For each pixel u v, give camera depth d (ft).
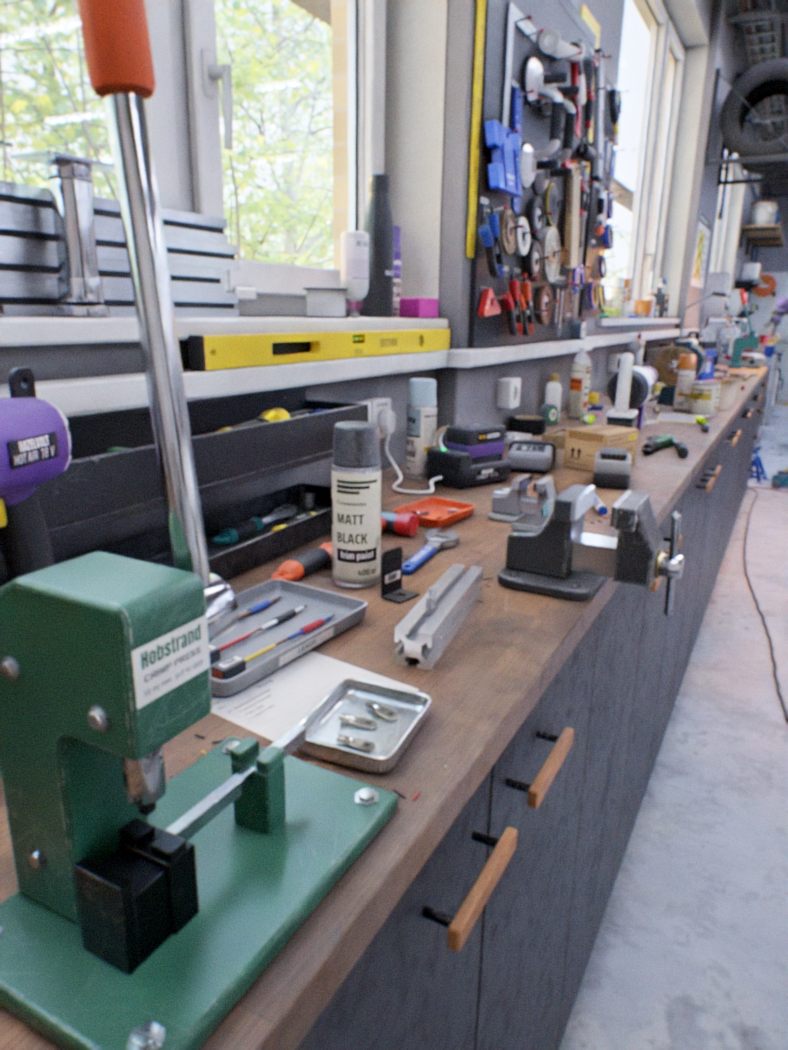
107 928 1.263
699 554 8.354
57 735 1.248
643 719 5.793
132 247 1.176
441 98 5.658
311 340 4.278
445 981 2.194
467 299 6.112
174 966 1.289
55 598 1.160
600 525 4.206
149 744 1.180
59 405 2.855
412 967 1.923
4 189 2.910
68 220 2.971
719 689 8.749
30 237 3.031
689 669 9.234
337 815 1.681
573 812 3.668
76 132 22.223
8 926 1.366
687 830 6.338
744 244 29.085
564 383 9.073
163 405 1.231
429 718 2.176
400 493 4.875
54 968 1.281
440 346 5.828
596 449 5.580
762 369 17.224
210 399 3.858
